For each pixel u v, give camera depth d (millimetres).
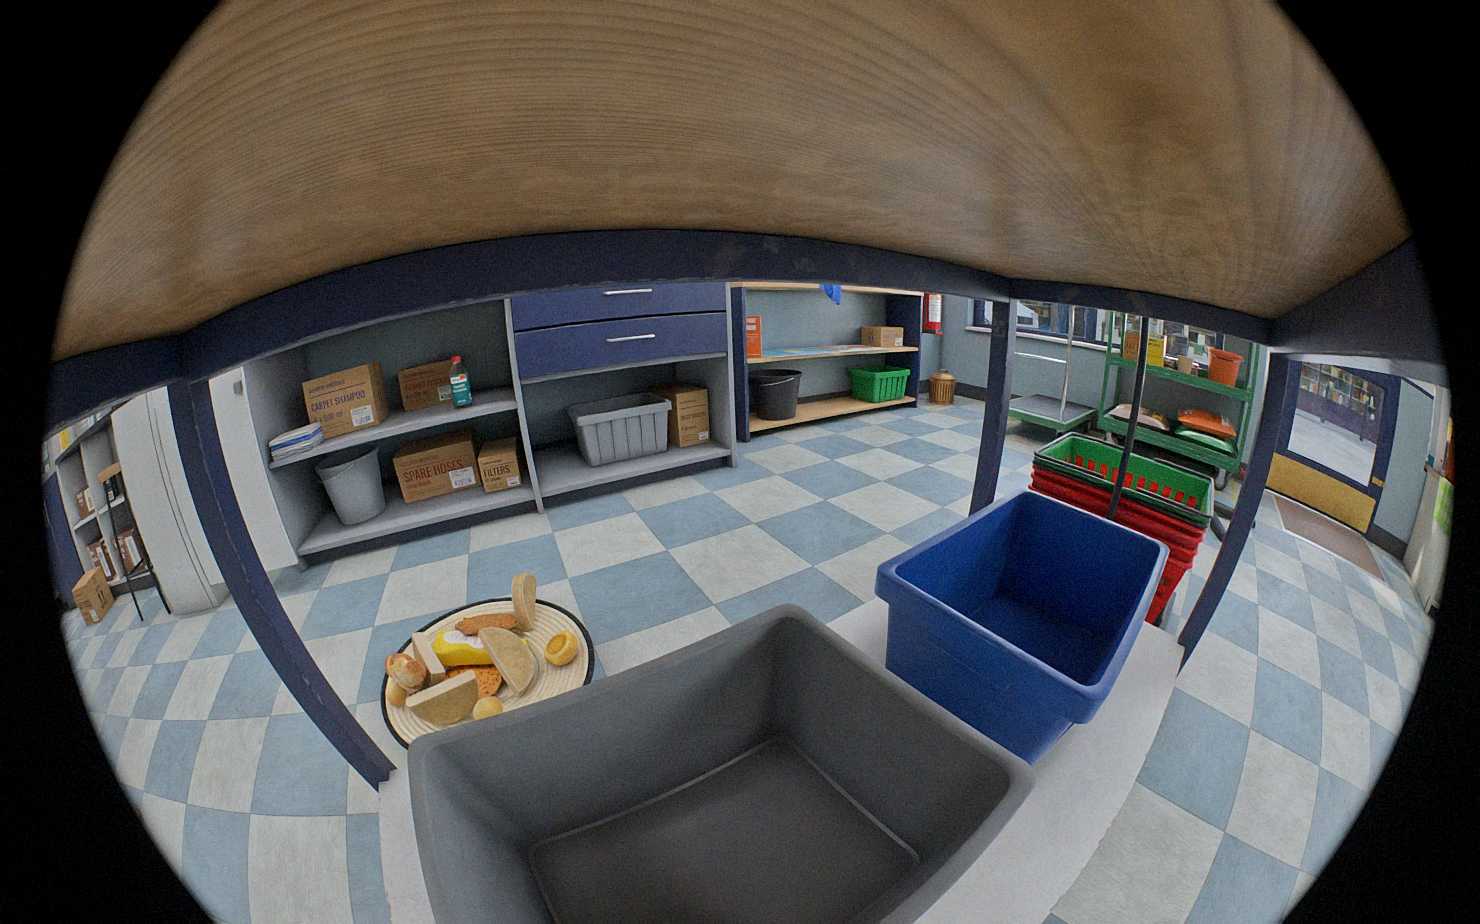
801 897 265
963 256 481
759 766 424
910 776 301
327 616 804
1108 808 266
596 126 125
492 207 199
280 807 255
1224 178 67
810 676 406
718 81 101
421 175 122
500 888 187
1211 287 256
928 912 228
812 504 1499
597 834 327
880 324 2854
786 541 1271
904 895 170
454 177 138
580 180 187
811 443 2143
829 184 224
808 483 1674
